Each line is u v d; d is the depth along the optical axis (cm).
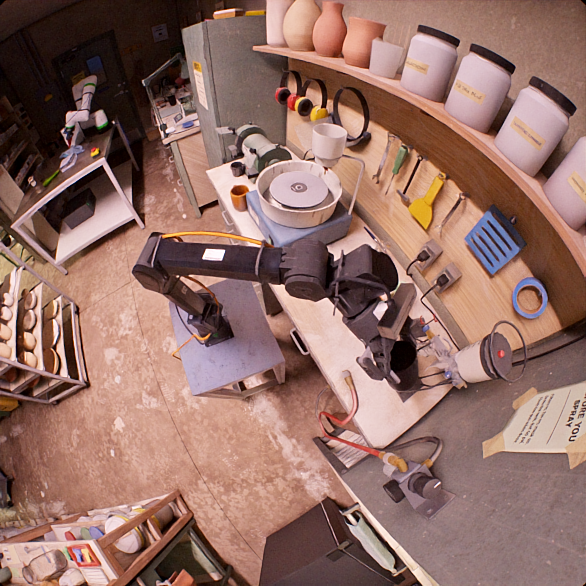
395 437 60.9
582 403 14.3
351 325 38.0
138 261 34.8
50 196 112.4
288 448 131.4
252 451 129.5
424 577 34.2
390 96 51.5
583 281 25.1
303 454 129.9
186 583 43.2
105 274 181.1
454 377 44.8
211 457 125.6
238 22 51.2
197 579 67.2
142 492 106.3
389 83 35.4
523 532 7.7
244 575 81.9
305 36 46.2
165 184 235.1
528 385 32.6
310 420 140.1
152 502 92.4
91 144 138.0
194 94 105.1
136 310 167.8
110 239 199.4
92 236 172.9
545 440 16.6
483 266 54.1
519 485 14.3
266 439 133.6
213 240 198.6
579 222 17.5
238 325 75.8
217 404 141.9
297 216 71.1
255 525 104.7
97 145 134.5
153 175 244.7
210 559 78.9
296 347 159.5
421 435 53.4
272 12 43.3
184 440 129.0
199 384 66.8
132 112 247.5
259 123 105.1
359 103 63.3
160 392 142.0
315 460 128.1
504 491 15.7
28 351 91.9
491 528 11.7
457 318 71.7
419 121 49.3
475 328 64.9
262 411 141.7
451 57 22.8
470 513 16.8
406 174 65.2
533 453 17.0
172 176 241.7
